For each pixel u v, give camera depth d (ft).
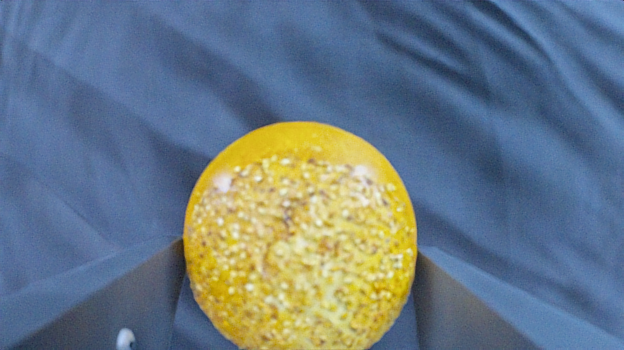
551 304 0.364
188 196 0.393
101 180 0.400
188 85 0.398
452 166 0.379
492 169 0.376
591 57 0.372
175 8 0.403
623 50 0.370
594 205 0.366
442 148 0.380
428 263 0.300
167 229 0.392
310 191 0.274
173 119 0.397
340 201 0.274
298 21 0.394
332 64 0.390
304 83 0.390
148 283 0.248
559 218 0.368
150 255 0.258
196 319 0.387
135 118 0.400
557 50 0.376
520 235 0.371
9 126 0.413
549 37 0.377
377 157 0.320
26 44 0.417
